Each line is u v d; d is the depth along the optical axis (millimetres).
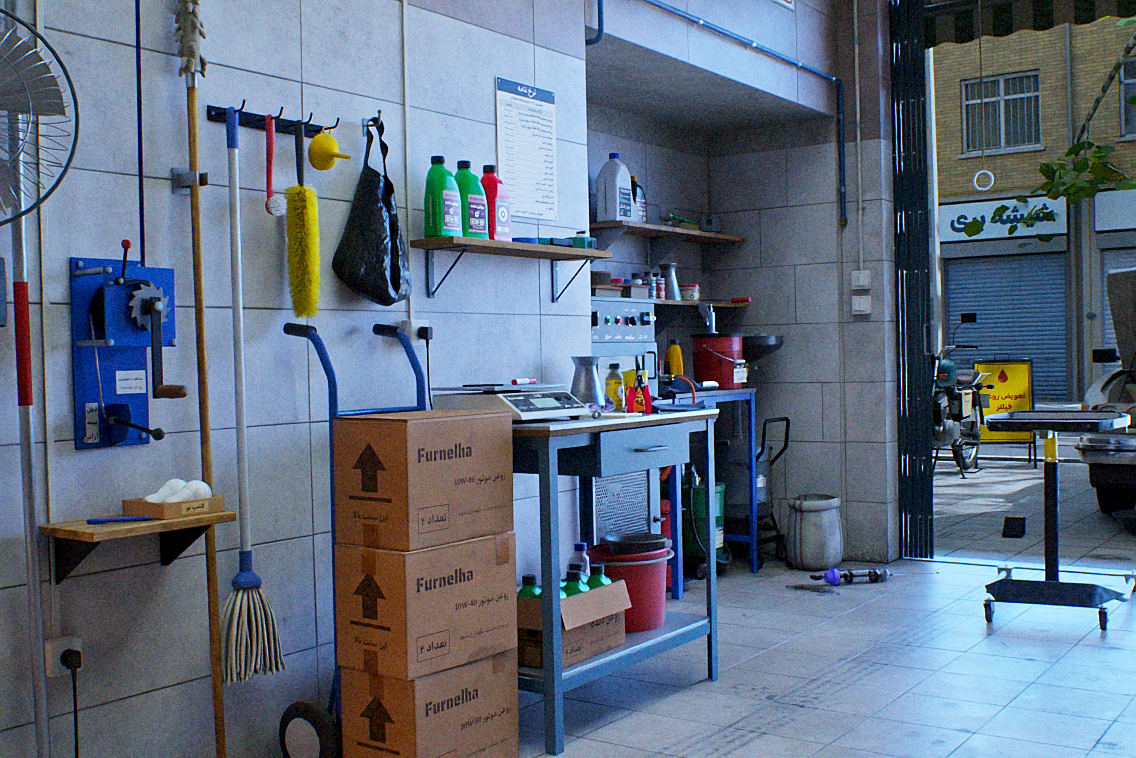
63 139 2542
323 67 3145
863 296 5772
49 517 2506
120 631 2648
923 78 5745
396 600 2746
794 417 5988
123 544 2657
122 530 2417
